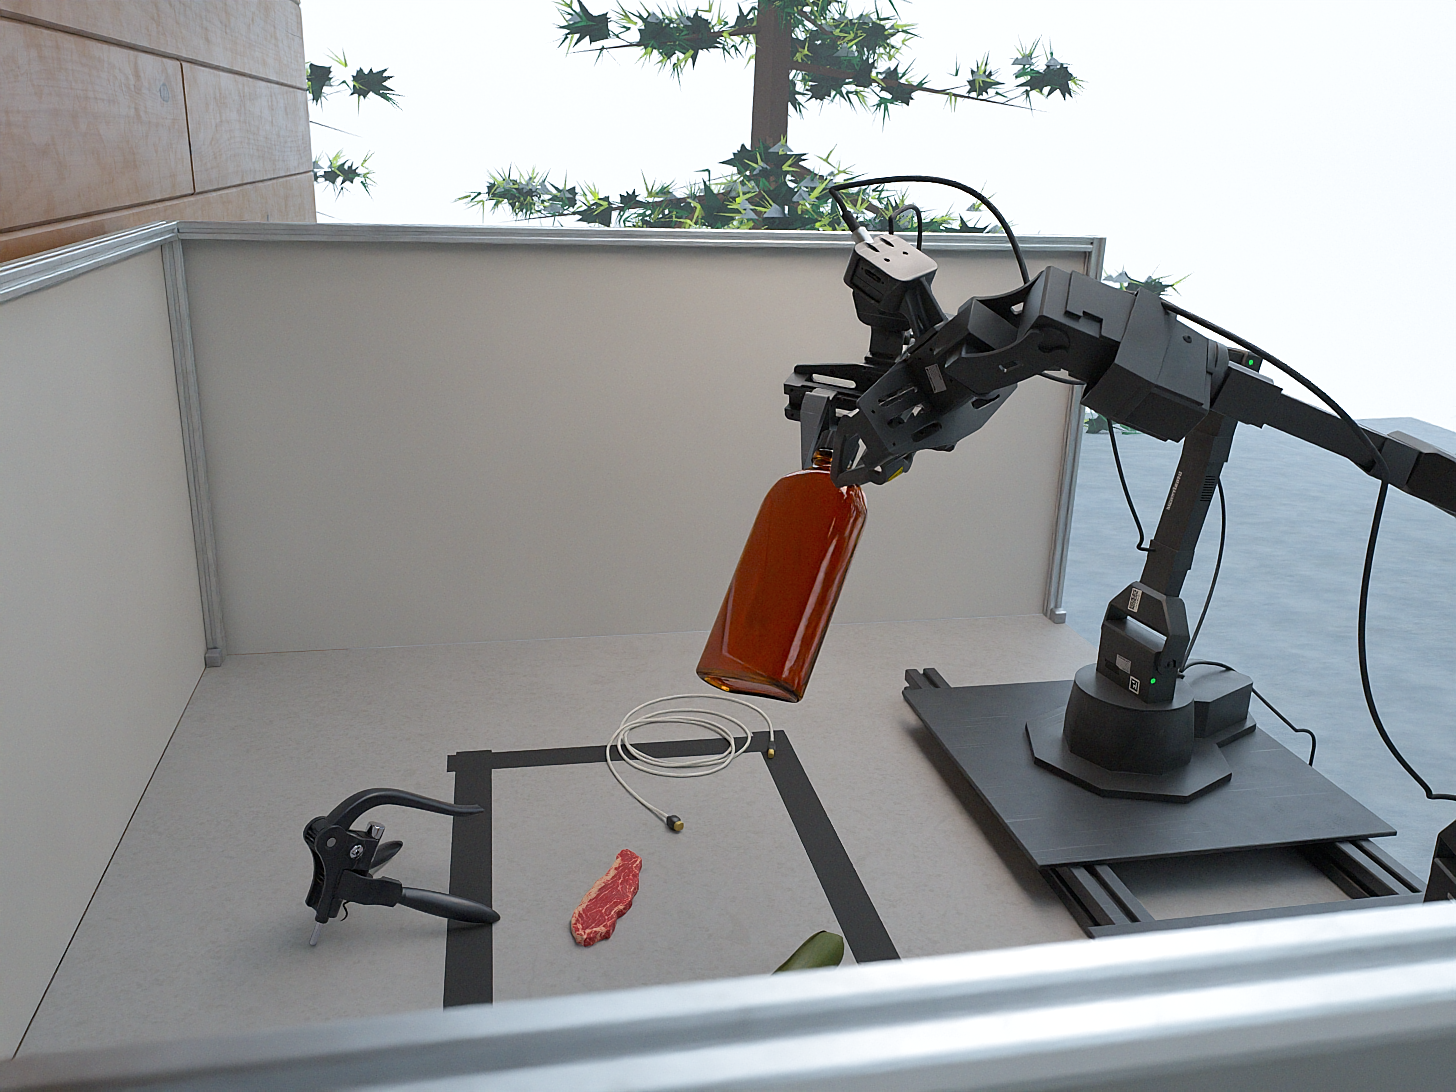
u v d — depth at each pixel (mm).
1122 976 168
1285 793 1260
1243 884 1182
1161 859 1220
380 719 1461
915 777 1364
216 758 1360
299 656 1629
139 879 1137
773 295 1621
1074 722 1305
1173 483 1265
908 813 1290
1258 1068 153
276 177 2487
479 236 1509
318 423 1557
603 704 1518
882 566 1779
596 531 1676
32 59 1169
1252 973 173
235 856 1178
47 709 1014
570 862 1185
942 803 1312
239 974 1014
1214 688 1374
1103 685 1305
